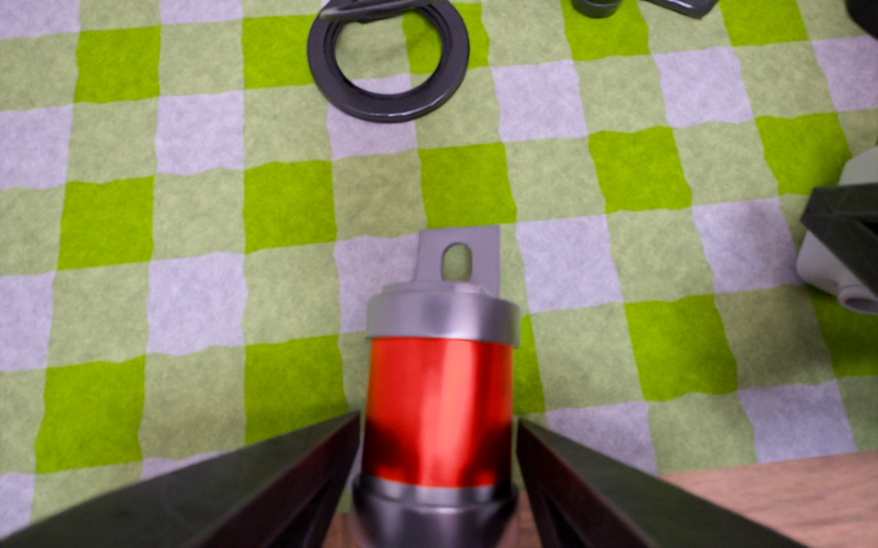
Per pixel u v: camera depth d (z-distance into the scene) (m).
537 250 0.133
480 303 0.090
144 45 0.149
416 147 0.141
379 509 0.083
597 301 0.129
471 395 0.087
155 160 0.139
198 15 0.151
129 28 0.150
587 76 0.147
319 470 0.080
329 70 0.142
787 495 0.120
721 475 0.121
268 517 0.061
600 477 0.068
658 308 0.129
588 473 0.070
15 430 0.120
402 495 0.083
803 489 0.120
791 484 0.120
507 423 0.093
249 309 0.128
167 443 0.119
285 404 0.122
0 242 0.133
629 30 0.152
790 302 0.129
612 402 0.122
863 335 0.127
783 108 0.145
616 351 0.126
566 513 0.073
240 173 0.139
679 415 0.122
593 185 0.138
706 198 0.137
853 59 0.150
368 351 0.126
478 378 0.089
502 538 0.084
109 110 0.144
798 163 0.140
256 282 0.130
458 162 0.139
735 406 0.122
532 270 0.131
